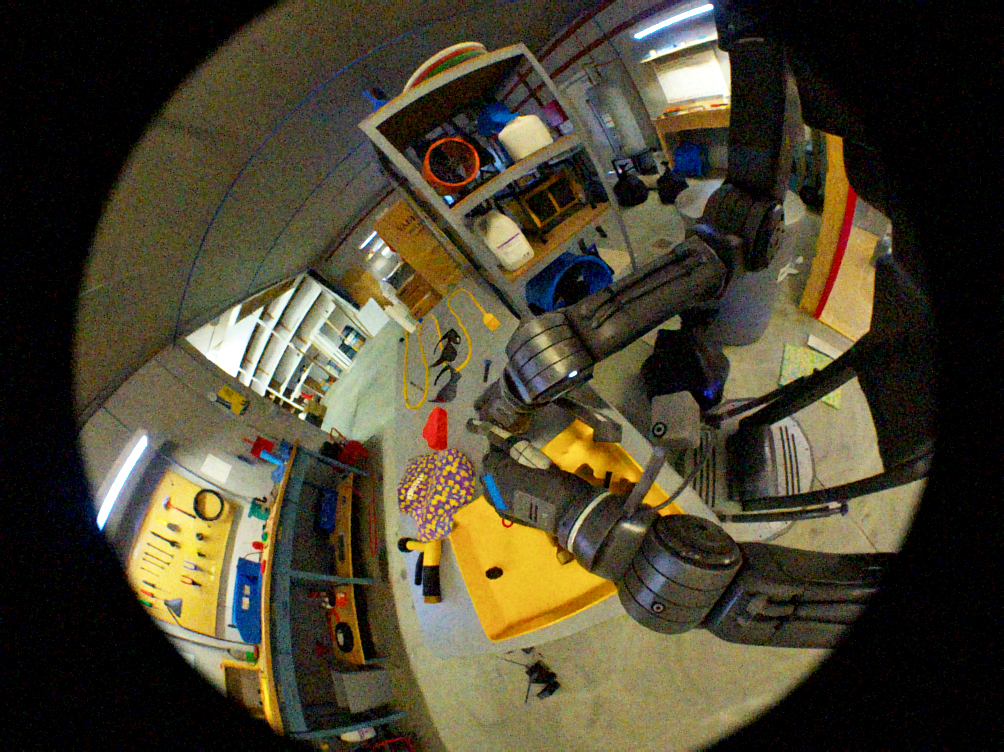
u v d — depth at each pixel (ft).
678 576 0.207
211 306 4.660
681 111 3.875
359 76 2.428
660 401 0.331
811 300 1.619
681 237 4.629
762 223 0.351
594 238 7.070
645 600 0.226
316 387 22.280
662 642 1.087
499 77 1.692
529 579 0.870
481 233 2.775
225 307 5.877
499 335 2.331
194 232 1.945
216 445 3.461
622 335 0.519
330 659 1.755
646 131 6.440
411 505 1.570
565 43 3.834
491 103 1.838
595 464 1.084
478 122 2.186
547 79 1.390
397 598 3.285
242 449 4.338
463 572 0.923
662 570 0.235
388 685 1.530
